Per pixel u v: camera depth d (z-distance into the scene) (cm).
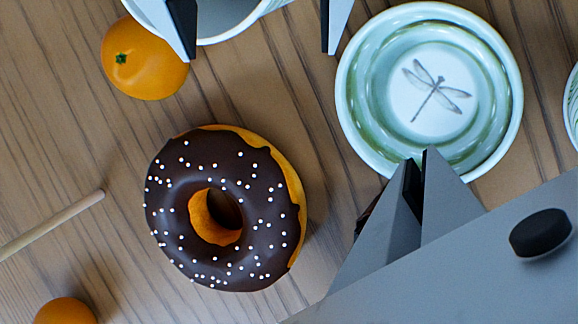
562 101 31.4
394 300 6.8
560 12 29.1
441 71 31.4
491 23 30.3
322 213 38.4
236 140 34.1
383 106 33.1
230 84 35.6
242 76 35.2
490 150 31.8
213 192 39.6
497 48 28.9
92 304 47.5
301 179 37.6
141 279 44.8
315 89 34.5
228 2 28.2
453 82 31.6
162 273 44.0
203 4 26.9
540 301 5.1
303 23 32.7
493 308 5.4
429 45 30.9
